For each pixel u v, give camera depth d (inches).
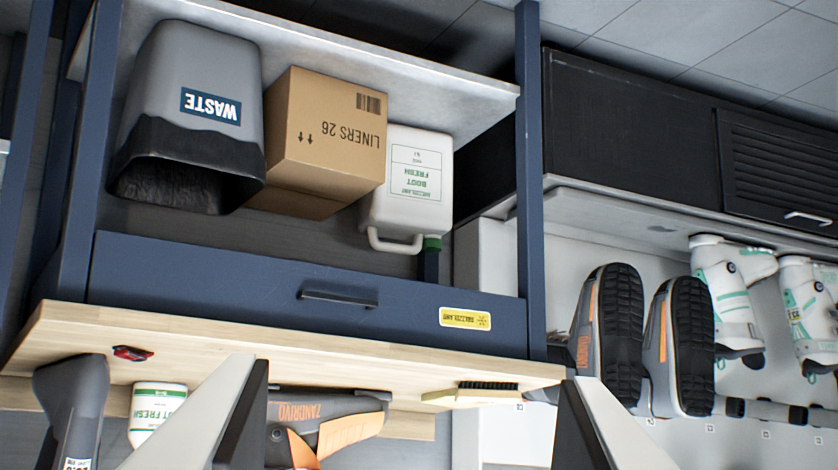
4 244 57.94
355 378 71.09
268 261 63.56
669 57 90.44
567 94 85.35
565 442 5.36
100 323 56.18
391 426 84.96
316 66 75.03
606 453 4.73
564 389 5.51
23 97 60.89
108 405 74.23
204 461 4.21
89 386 62.53
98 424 62.99
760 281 96.27
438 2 82.14
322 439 72.44
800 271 98.57
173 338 58.93
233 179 74.34
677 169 89.33
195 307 60.38
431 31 86.62
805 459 101.56
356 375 69.92
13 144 59.80
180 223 82.26
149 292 59.28
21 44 78.24
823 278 98.99
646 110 89.53
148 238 60.18
